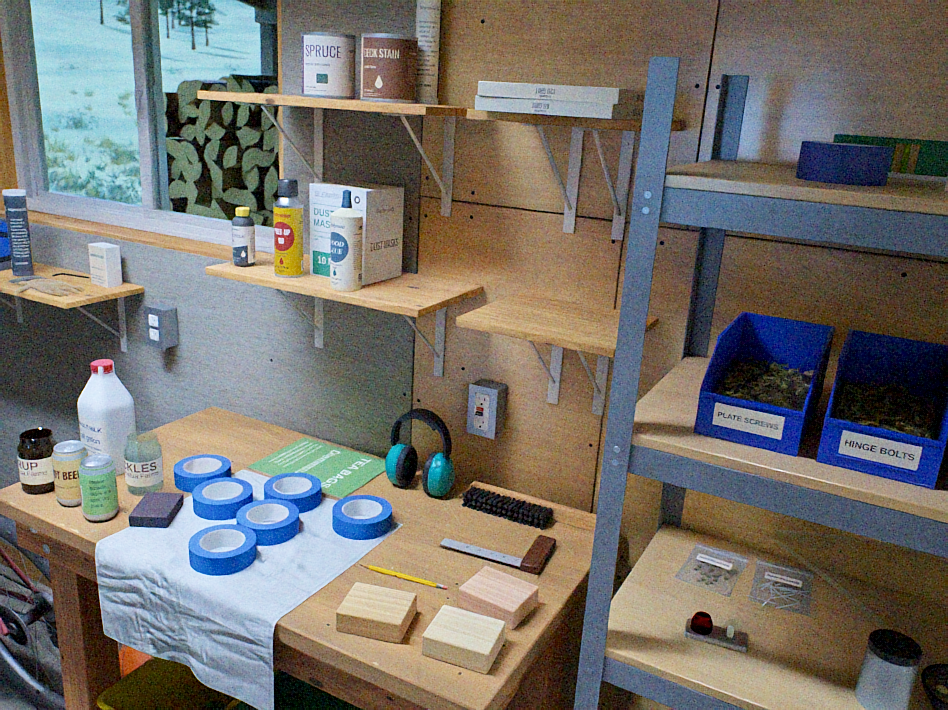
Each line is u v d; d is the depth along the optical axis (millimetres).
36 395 2596
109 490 1574
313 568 1473
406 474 1816
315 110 1798
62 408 2545
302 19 1762
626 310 1092
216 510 1606
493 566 1515
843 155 1020
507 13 1537
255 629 1340
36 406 2611
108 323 2334
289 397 2057
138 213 2362
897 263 1322
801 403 1134
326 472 1838
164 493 1656
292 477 1734
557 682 1731
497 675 1230
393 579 1456
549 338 1369
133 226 2323
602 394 1628
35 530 1664
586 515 1658
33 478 1659
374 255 1654
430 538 1598
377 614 1295
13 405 2674
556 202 1582
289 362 2028
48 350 2506
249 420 2107
